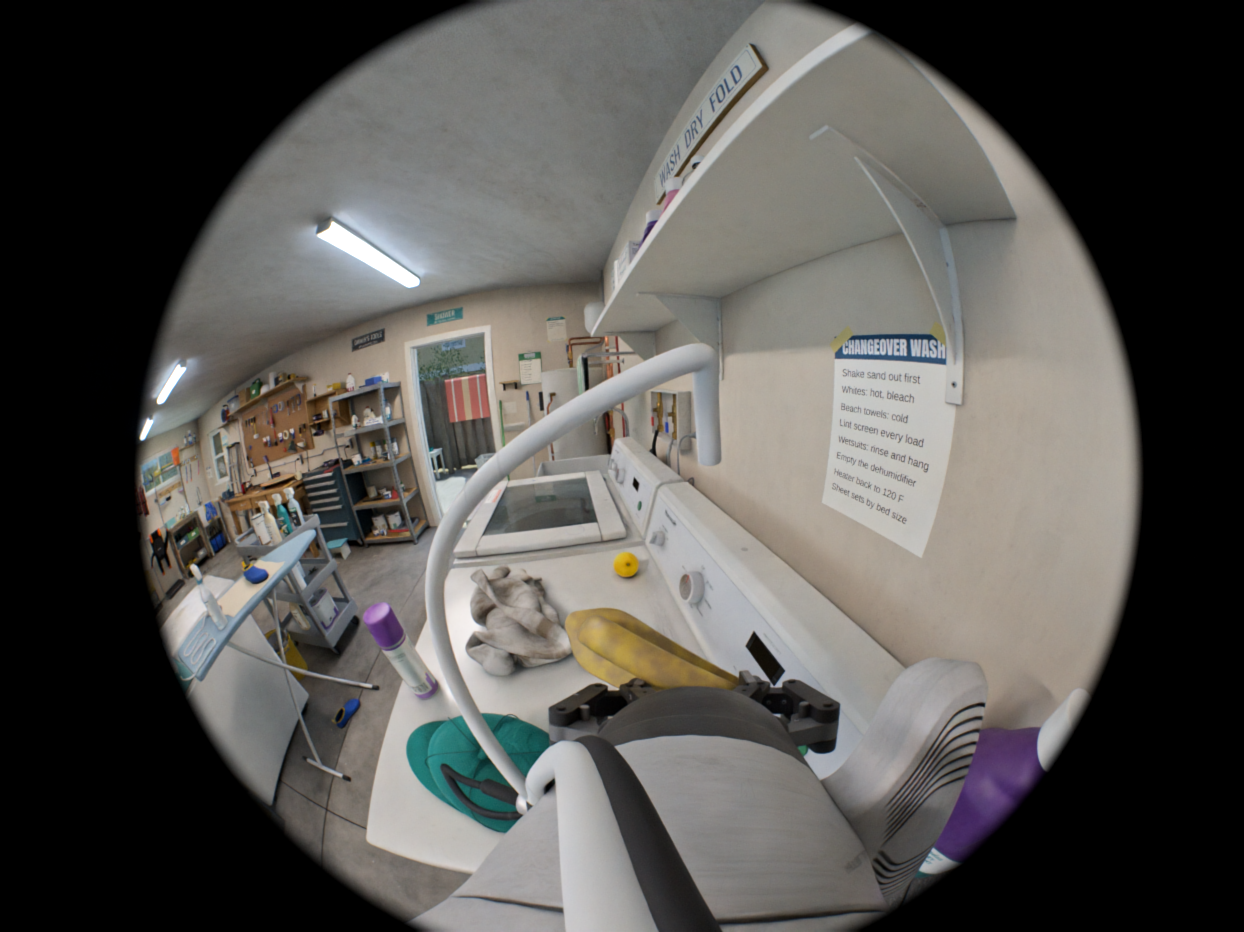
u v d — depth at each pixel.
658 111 0.526
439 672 0.395
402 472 2.687
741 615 0.393
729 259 0.419
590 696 0.135
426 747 0.234
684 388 1.009
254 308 0.608
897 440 0.303
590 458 2.082
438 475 4.733
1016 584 0.125
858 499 0.383
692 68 0.290
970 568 0.194
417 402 2.575
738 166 0.171
